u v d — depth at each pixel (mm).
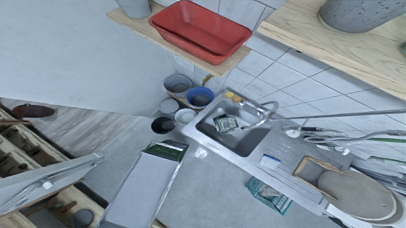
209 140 792
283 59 402
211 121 1106
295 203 1475
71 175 1131
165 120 1646
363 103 389
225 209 1428
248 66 533
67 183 1195
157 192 844
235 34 397
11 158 1155
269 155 788
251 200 1465
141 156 905
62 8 383
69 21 416
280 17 186
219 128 887
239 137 1076
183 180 1495
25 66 421
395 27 190
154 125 1470
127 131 1633
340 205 586
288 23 183
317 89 440
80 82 605
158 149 1018
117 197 826
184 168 1534
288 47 355
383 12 141
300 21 185
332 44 175
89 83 644
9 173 1120
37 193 938
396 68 167
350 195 587
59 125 1620
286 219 1425
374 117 416
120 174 1485
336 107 470
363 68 168
